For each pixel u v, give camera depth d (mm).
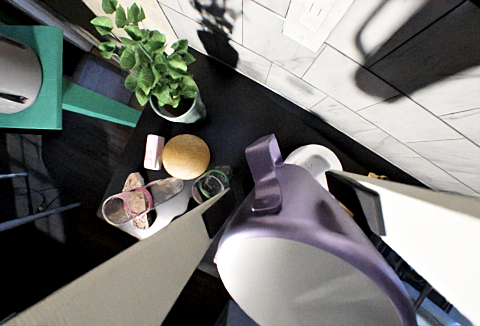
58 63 300
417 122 185
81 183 1211
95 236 1245
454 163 216
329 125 317
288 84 263
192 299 1309
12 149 1174
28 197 1205
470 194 271
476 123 143
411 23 103
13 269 1244
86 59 1146
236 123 312
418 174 311
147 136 308
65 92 377
